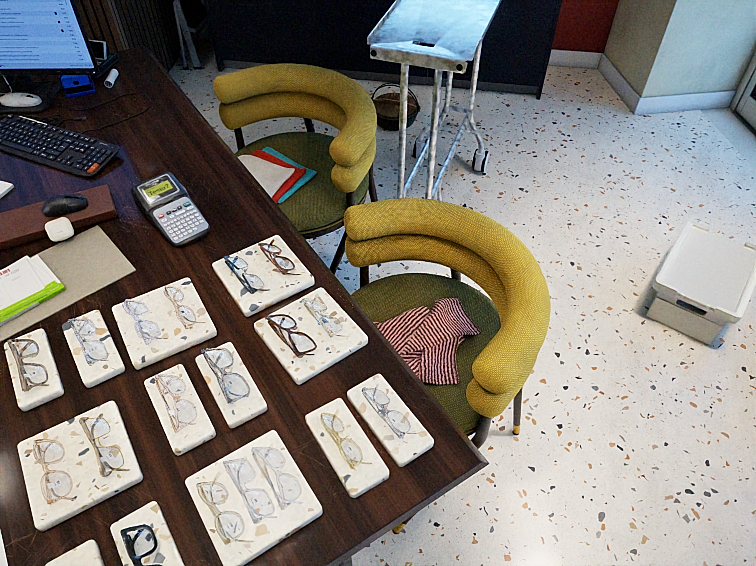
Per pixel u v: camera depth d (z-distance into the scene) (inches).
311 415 44.23
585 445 75.16
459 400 57.94
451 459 42.78
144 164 66.84
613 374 82.29
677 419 77.53
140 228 59.65
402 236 63.93
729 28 114.35
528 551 66.57
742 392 80.20
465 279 94.54
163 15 134.34
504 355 48.68
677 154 116.56
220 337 50.34
